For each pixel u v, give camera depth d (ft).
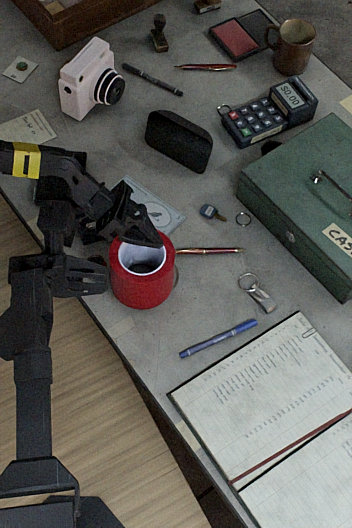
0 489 2.689
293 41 5.188
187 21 5.403
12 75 5.046
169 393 3.920
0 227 4.987
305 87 4.849
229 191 4.633
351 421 3.854
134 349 4.052
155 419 6.332
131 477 4.168
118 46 5.243
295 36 5.148
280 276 4.330
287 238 4.327
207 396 3.879
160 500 4.110
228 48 5.221
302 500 3.638
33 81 5.037
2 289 4.745
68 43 5.192
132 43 5.265
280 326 4.108
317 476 3.701
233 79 5.128
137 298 4.054
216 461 3.722
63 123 4.860
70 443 4.252
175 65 5.173
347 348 4.110
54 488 2.710
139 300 4.074
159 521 4.054
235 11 5.477
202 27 5.377
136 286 3.927
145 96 5.013
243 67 5.190
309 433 3.799
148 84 5.071
